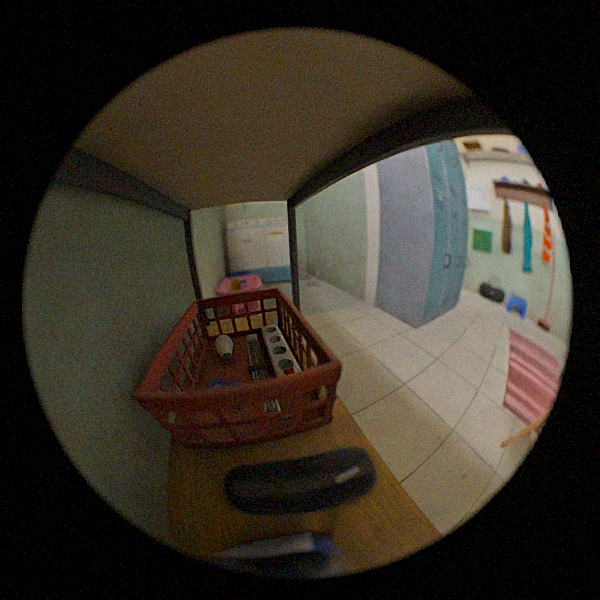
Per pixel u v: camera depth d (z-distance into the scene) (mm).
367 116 103
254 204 2081
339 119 122
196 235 737
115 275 174
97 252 118
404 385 526
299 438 233
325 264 2025
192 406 150
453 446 209
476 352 547
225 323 677
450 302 1006
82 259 84
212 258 1134
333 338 909
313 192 385
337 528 63
